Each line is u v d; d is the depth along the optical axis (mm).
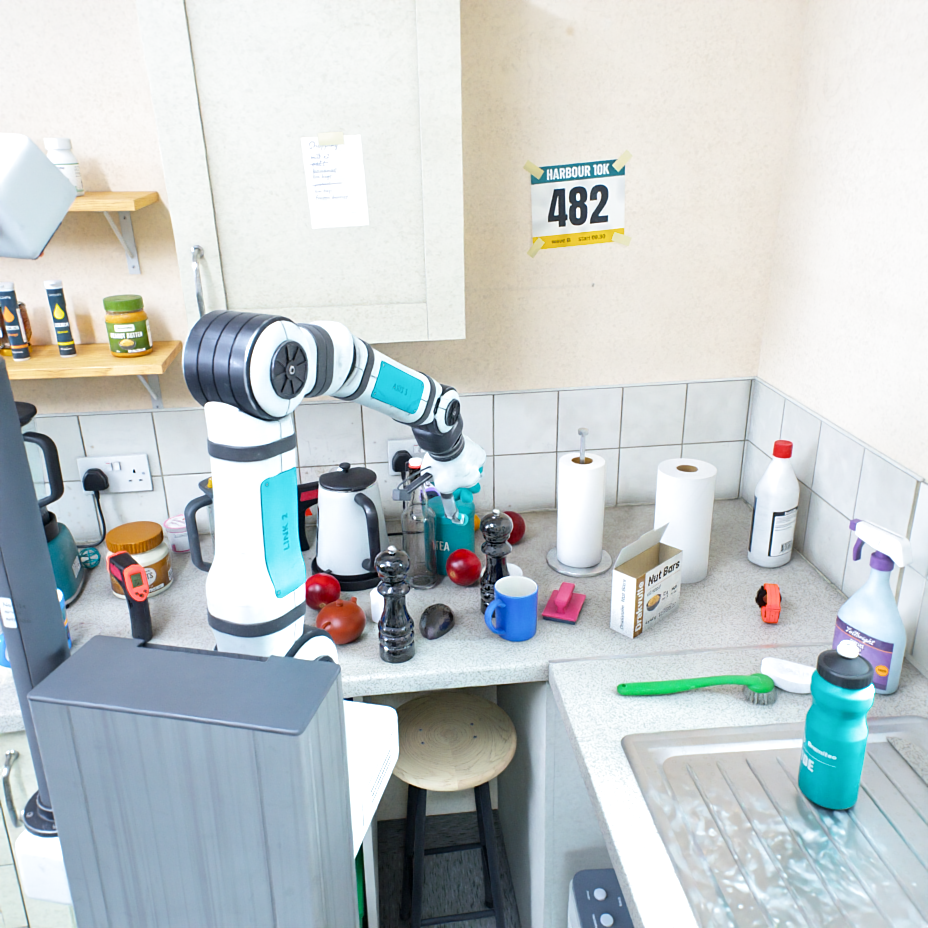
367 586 1738
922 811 1188
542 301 1892
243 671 795
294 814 750
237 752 741
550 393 1963
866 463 1583
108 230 1751
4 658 1473
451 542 1756
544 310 1899
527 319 1903
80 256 1764
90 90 1660
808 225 1757
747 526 1970
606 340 1940
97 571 1850
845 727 1141
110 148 1698
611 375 1972
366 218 1496
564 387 1965
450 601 1692
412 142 1460
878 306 1538
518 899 2091
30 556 814
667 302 1922
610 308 1913
